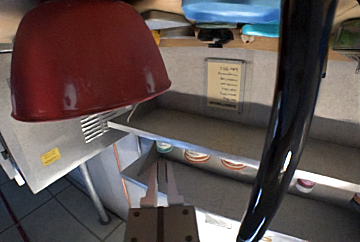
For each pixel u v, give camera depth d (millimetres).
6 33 317
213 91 813
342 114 549
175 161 1134
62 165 782
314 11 83
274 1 182
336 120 569
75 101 173
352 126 542
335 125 578
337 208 665
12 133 548
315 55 94
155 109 1003
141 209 169
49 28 156
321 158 520
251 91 729
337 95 536
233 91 763
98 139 966
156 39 734
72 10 161
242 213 736
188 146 673
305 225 617
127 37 197
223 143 653
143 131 767
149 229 147
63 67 163
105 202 2114
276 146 135
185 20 424
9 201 2124
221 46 535
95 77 177
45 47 156
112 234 1836
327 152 549
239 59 700
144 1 261
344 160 495
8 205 1935
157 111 973
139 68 211
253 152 590
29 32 158
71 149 819
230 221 724
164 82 260
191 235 140
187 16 325
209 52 753
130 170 1052
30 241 1612
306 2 83
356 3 190
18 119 177
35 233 1711
